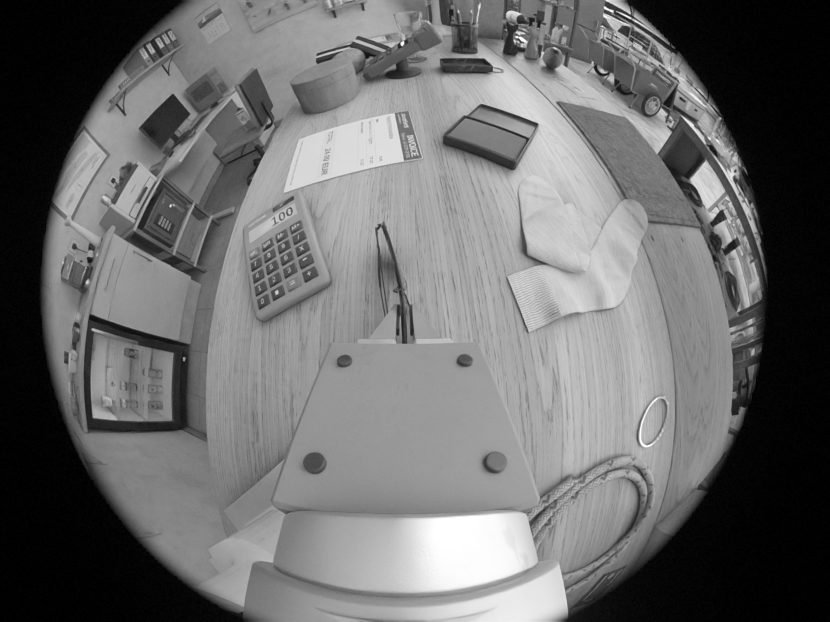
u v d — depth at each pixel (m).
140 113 0.725
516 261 0.215
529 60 0.409
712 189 1.045
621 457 0.125
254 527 0.101
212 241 1.584
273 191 0.304
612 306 0.179
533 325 0.190
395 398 0.069
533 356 0.183
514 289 0.203
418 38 0.296
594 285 0.187
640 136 0.257
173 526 0.196
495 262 0.217
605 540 0.089
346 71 0.318
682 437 0.106
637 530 0.069
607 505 0.111
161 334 0.988
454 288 0.215
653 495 0.084
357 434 0.057
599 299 0.182
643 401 0.142
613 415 0.148
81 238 0.490
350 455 0.050
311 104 0.354
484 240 0.227
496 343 0.192
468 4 0.418
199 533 0.237
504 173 0.254
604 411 0.152
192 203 1.294
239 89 0.909
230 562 0.067
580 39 1.880
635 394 0.148
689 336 0.145
